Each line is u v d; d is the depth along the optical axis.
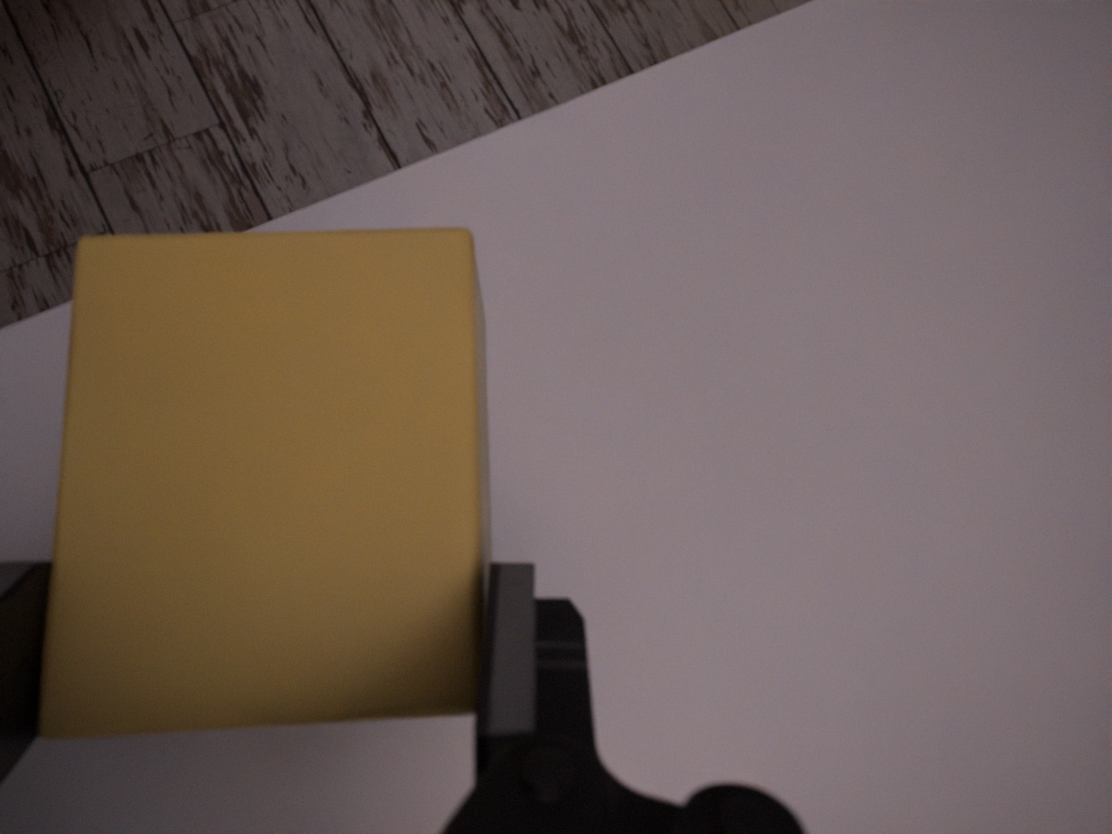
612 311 0.246
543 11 1.274
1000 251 0.263
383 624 0.121
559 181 0.255
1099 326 0.259
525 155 0.256
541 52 1.254
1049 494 0.243
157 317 0.129
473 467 0.127
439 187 0.251
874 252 0.259
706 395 0.241
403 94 1.213
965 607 0.232
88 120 1.155
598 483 0.231
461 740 0.211
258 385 0.127
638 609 0.223
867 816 0.215
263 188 1.154
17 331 0.227
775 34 0.277
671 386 0.241
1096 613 0.235
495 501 0.227
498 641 0.105
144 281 0.130
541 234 0.250
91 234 1.113
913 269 0.259
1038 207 0.269
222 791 0.203
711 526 0.231
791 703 0.221
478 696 0.096
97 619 0.119
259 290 0.131
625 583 0.225
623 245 0.252
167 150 1.155
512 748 0.087
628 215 0.254
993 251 0.263
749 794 0.082
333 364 0.129
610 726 0.215
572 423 0.235
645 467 0.234
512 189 0.253
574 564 0.225
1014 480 0.243
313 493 0.124
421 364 0.129
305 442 0.126
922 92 0.276
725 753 0.216
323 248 0.133
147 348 0.128
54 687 0.117
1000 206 0.268
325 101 1.198
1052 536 0.240
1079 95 0.282
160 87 1.179
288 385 0.128
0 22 1.181
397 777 0.207
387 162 1.182
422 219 0.247
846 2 0.283
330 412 0.127
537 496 0.229
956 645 0.229
